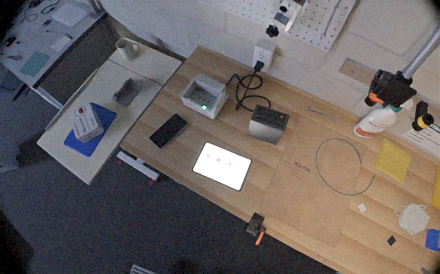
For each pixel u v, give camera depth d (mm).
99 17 1148
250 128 784
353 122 877
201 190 773
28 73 1006
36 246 1451
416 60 415
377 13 518
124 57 1123
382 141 845
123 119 1013
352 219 734
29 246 1446
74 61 1209
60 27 1130
